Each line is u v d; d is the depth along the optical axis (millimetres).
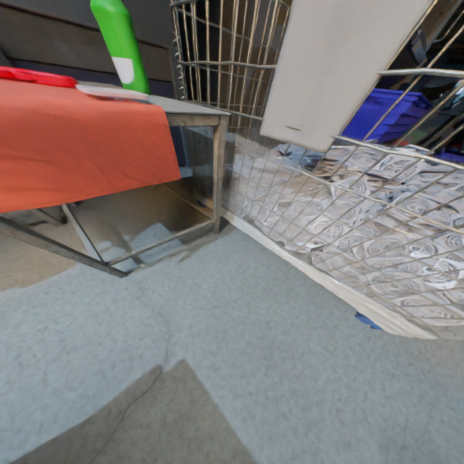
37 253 618
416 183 539
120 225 783
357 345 504
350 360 472
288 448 340
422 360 494
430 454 356
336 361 466
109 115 214
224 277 632
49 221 690
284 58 258
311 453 339
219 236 804
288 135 329
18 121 172
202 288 587
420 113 1222
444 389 446
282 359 455
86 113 199
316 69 240
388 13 173
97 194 283
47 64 627
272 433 353
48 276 556
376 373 456
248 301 571
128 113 225
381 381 443
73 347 423
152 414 354
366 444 357
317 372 442
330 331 526
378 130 937
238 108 1433
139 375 398
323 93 250
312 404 394
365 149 629
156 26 713
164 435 335
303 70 251
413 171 556
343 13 194
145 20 682
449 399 431
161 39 751
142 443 324
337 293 526
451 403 425
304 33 225
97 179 264
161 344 449
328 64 228
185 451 323
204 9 1128
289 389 410
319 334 516
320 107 261
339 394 414
